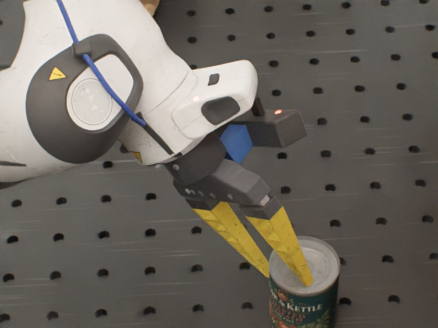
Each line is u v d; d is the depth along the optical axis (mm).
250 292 1154
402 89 1350
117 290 1163
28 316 1146
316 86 1345
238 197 971
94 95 872
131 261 1186
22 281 1176
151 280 1169
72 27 862
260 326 1126
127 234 1210
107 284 1168
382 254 1178
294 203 1228
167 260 1185
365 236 1194
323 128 1300
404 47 1383
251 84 950
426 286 1149
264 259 1084
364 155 1270
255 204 962
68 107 857
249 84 946
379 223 1219
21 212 1237
